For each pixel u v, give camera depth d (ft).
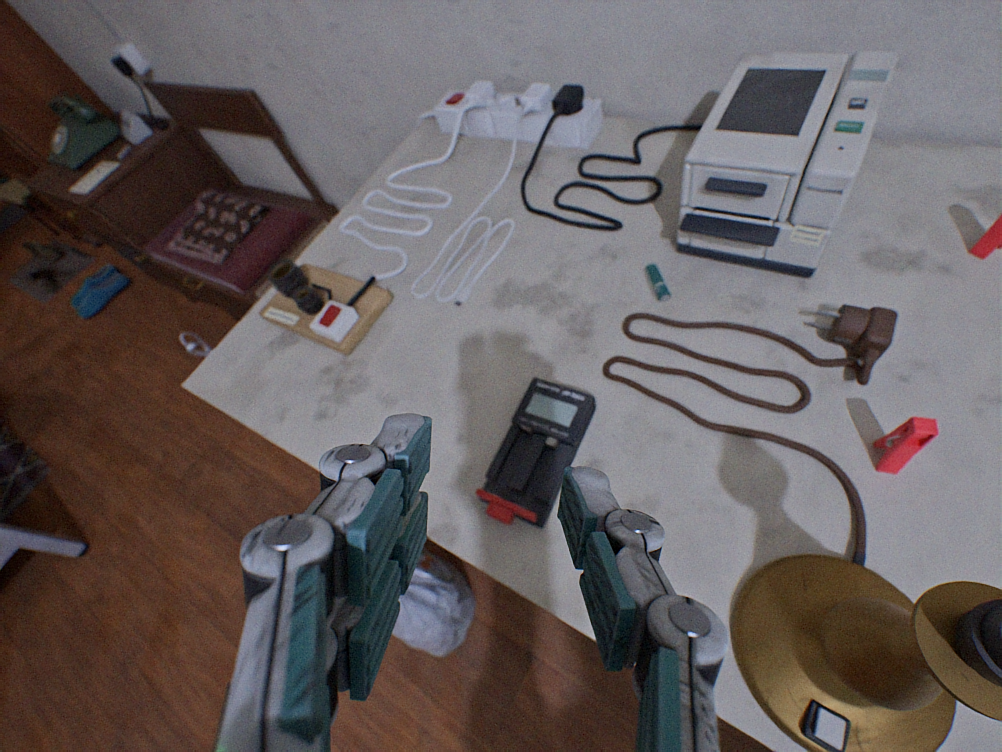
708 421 1.402
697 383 1.496
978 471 1.188
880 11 1.587
